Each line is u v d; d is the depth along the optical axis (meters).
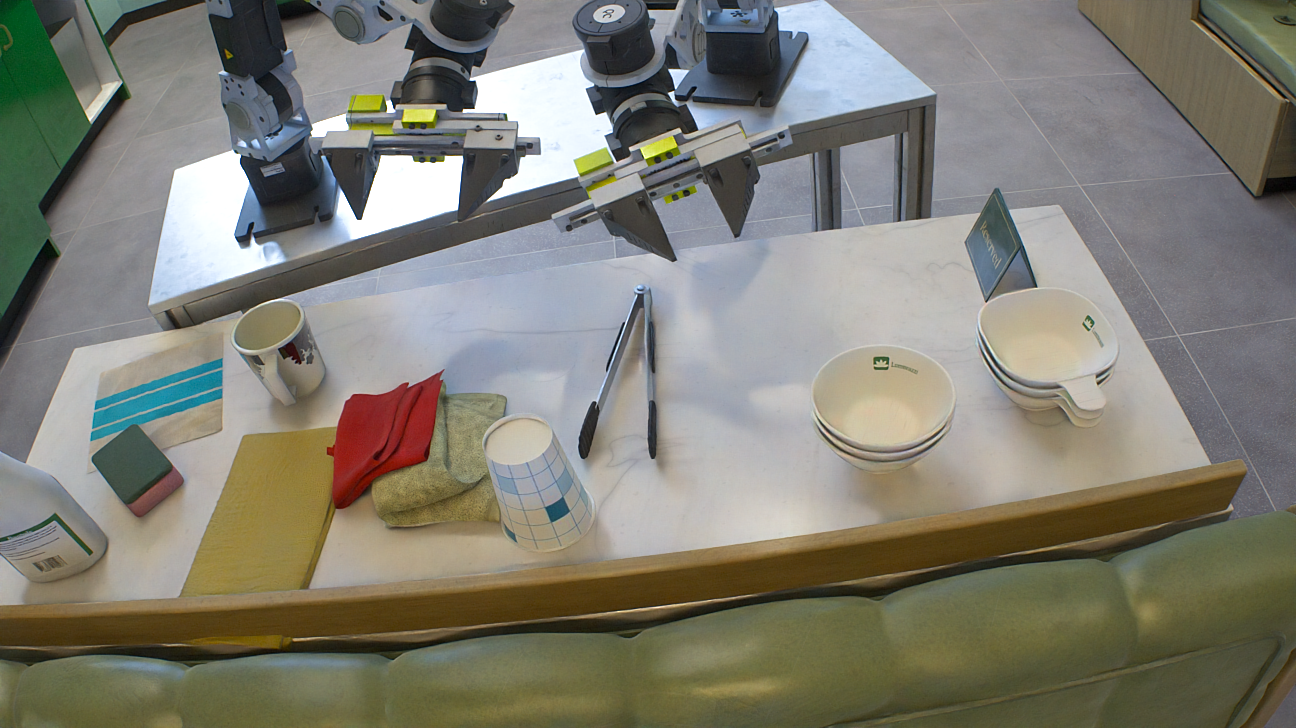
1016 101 2.701
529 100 1.270
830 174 1.613
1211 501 0.710
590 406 0.871
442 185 1.147
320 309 1.064
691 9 0.859
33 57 2.889
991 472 0.794
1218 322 1.977
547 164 1.148
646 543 0.791
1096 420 0.754
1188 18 2.371
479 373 0.957
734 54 1.207
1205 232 2.197
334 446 0.888
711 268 1.025
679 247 2.381
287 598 0.720
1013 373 0.774
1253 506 1.631
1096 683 0.630
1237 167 2.316
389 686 0.649
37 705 0.645
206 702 0.647
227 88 1.039
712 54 1.216
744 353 0.930
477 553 0.804
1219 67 2.280
